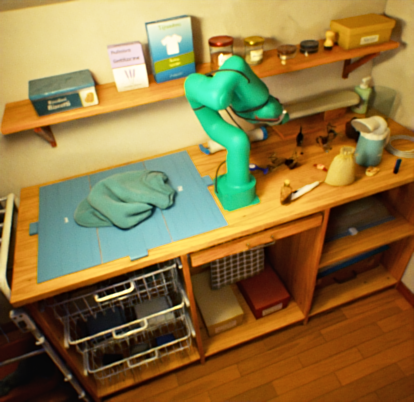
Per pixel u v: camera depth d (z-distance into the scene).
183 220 1.258
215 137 1.203
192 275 2.058
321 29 1.506
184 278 1.314
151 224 1.255
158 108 1.473
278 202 1.300
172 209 1.306
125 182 1.308
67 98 1.157
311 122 1.679
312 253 1.530
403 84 1.569
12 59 1.196
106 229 1.251
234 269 1.626
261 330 1.772
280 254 1.901
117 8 1.209
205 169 1.486
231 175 1.237
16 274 1.135
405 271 1.884
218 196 1.313
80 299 1.351
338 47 1.443
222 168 1.483
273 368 1.706
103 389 1.615
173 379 1.702
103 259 1.149
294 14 1.428
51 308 1.292
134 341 1.779
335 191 1.322
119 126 1.463
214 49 1.404
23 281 1.111
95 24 1.215
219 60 1.290
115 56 1.194
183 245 1.176
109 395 1.669
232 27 1.376
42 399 1.678
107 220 1.250
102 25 1.224
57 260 1.160
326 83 1.681
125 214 1.211
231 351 1.784
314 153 1.515
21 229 1.292
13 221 1.563
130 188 1.285
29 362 1.732
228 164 1.218
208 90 1.001
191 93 1.058
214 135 1.204
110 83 1.334
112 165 1.561
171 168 1.501
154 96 1.225
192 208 1.302
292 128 1.651
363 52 1.403
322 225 1.382
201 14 1.310
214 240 1.191
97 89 1.301
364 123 1.281
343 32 1.400
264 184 1.384
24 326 1.143
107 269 1.123
